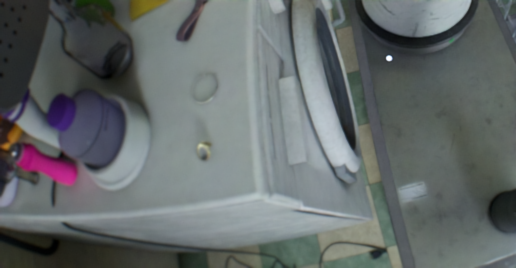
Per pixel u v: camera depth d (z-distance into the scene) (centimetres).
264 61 42.9
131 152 28.0
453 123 39.8
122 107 32.4
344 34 147.3
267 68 43.2
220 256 92.7
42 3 17.1
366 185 111.8
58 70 35.5
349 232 102.0
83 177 27.5
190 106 34.5
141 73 36.5
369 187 111.3
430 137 38.8
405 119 40.0
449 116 40.3
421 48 43.7
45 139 22.2
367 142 120.7
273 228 56.4
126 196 27.4
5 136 25.0
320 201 50.3
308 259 95.7
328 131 62.7
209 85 36.2
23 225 24.9
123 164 26.9
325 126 62.2
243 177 30.5
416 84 42.7
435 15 38.9
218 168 30.7
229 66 37.7
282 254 95.9
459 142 38.5
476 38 46.6
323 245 98.9
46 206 23.9
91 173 24.8
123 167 27.0
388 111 40.6
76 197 25.8
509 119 40.0
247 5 43.1
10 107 12.0
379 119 40.1
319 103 61.7
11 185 22.7
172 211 27.7
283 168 37.9
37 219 22.8
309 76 61.7
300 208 40.9
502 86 42.6
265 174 32.1
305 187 45.3
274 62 47.4
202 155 31.4
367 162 116.5
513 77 43.3
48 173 23.1
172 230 38.1
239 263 92.2
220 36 40.1
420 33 41.2
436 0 36.6
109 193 27.2
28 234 35.2
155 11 42.3
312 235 100.6
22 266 28.7
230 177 30.3
